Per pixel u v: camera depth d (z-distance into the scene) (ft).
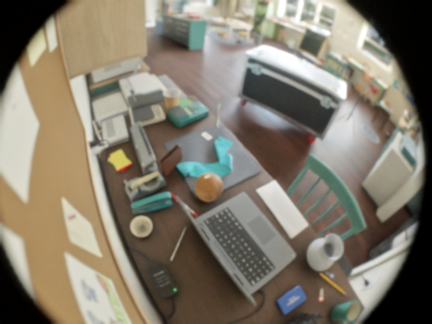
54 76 1.001
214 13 21.319
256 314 1.585
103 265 0.925
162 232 2.127
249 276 1.827
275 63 5.709
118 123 3.058
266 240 2.100
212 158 2.840
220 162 2.760
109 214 2.090
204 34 11.938
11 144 0.368
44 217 0.497
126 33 1.591
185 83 9.008
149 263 1.884
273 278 1.850
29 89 0.545
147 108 3.356
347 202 2.174
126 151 2.830
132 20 1.503
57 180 0.761
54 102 0.965
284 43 18.218
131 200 2.256
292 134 7.210
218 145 2.958
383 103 8.232
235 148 2.999
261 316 1.567
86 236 0.882
